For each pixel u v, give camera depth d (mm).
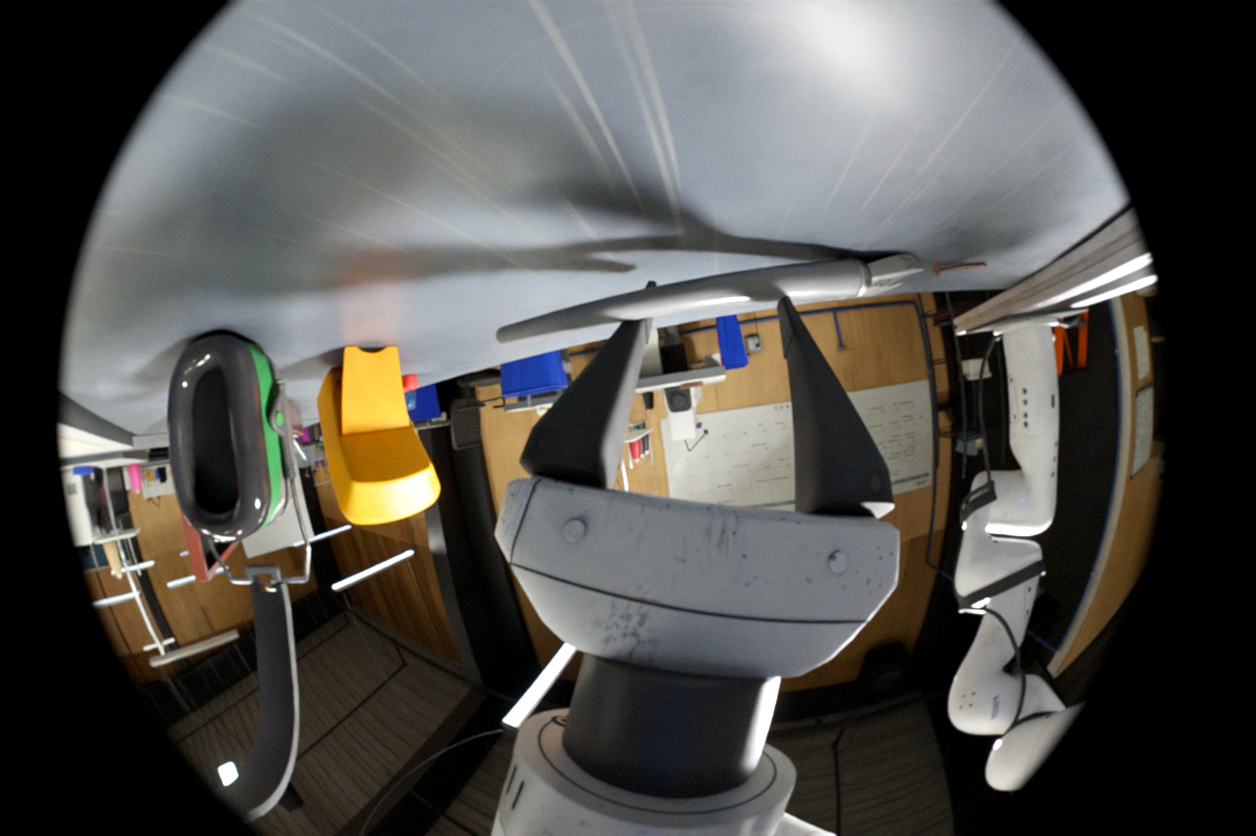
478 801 1519
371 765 1533
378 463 173
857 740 1523
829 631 51
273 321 98
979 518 234
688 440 2644
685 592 63
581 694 55
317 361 181
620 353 119
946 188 61
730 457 2534
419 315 162
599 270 154
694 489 2643
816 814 833
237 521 73
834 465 78
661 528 72
